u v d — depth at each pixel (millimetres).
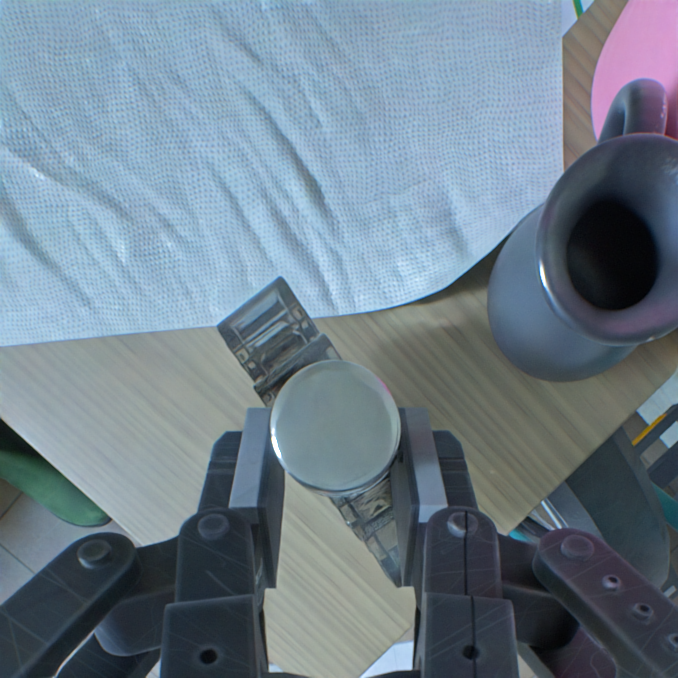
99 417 242
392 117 216
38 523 1001
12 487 986
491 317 207
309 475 106
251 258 227
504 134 218
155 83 215
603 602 87
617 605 86
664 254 172
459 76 213
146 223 225
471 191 222
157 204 223
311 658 265
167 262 228
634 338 165
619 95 164
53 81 215
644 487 362
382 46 211
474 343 235
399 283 225
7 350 236
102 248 227
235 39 211
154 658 105
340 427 104
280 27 209
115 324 233
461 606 79
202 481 247
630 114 156
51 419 242
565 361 195
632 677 83
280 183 222
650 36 170
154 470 247
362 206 223
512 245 191
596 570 91
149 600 94
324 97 215
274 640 263
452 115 216
